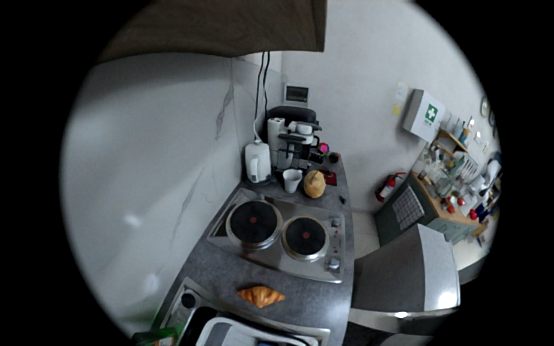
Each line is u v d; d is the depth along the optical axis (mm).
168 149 207
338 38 434
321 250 343
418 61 257
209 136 333
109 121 59
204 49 156
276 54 560
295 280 285
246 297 220
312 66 644
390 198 1122
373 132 806
